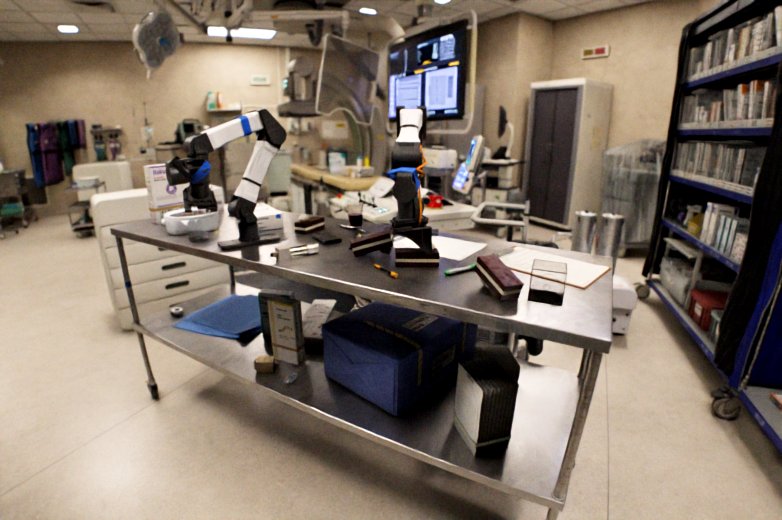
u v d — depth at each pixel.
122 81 6.321
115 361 2.088
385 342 1.163
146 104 6.634
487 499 1.330
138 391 1.847
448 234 1.430
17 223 5.715
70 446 1.450
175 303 2.609
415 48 3.708
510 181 4.923
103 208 2.158
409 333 1.212
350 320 1.293
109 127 6.445
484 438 0.978
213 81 7.070
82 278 3.337
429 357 1.191
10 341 2.209
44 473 1.300
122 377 1.948
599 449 1.542
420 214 1.010
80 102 6.089
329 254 1.174
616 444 1.563
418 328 1.244
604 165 5.129
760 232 1.497
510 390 0.947
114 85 6.277
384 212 2.229
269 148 1.225
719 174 2.024
